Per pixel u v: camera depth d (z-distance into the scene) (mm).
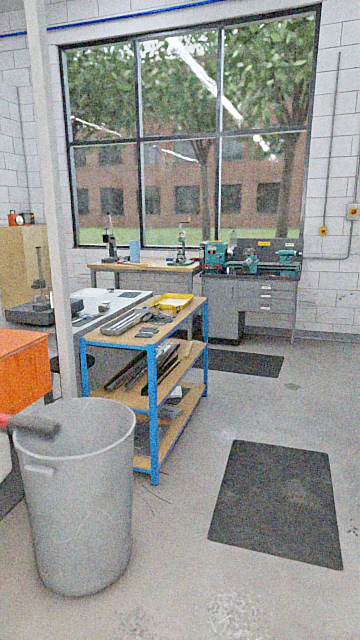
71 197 5465
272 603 1651
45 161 1911
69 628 1569
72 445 1970
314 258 4604
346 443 2725
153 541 1951
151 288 5361
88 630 1560
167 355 2950
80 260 5595
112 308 2816
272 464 2494
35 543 1703
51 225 1985
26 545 1945
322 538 1949
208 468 2477
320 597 1676
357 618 1597
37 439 1841
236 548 1907
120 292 3348
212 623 1577
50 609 1642
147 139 4957
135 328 2411
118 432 1917
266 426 2938
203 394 3434
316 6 4119
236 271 4788
